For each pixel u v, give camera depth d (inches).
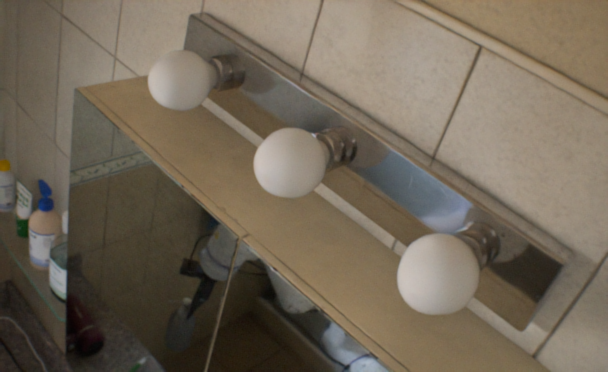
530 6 20.70
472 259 20.56
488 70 22.12
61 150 48.79
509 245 22.13
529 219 22.56
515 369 23.05
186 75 27.30
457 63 22.91
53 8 43.82
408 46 24.18
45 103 48.71
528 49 21.19
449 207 23.52
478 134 23.12
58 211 52.55
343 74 26.83
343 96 27.16
